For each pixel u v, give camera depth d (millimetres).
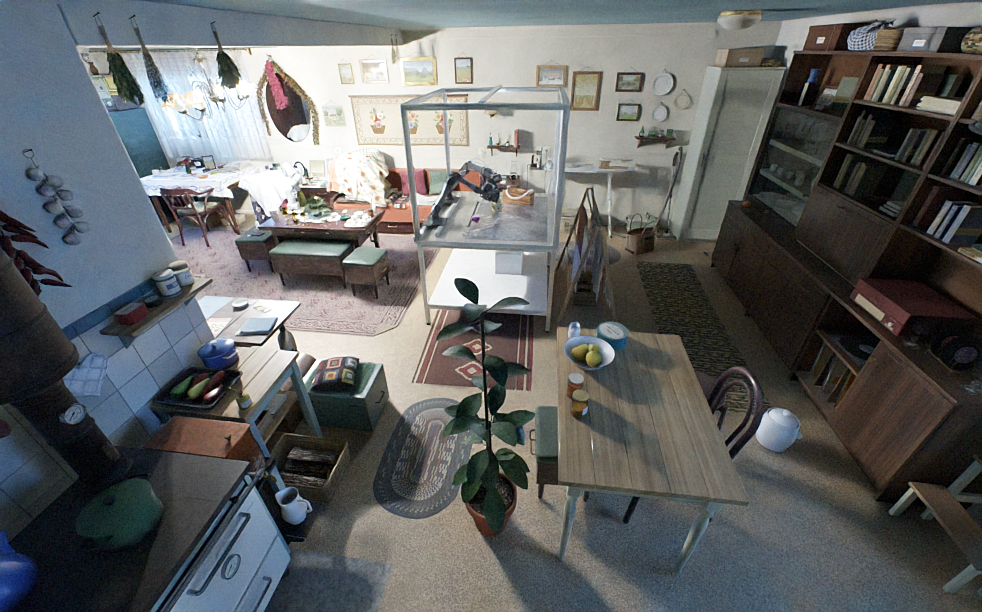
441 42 4771
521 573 1965
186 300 2022
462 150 5425
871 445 2261
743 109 4303
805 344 2892
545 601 1863
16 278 1139
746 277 3741
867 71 2658
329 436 2680
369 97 5208
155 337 1893
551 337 3542
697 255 4852
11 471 1395
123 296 1733
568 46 4615
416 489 2346
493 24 4167
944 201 2214
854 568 1958
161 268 1911
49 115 1441
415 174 5451
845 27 2928
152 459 1586
